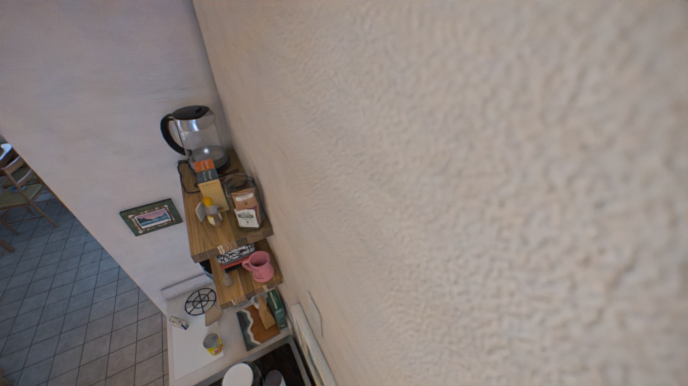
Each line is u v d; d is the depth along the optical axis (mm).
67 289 2631
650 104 64
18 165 2915
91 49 835
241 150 961
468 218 126
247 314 1505
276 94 345
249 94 506
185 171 1097
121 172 1080
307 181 343
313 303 575
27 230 3265
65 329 2325
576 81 75
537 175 92
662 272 72
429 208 148
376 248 224
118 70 895
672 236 68
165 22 883
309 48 219
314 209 354
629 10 63
